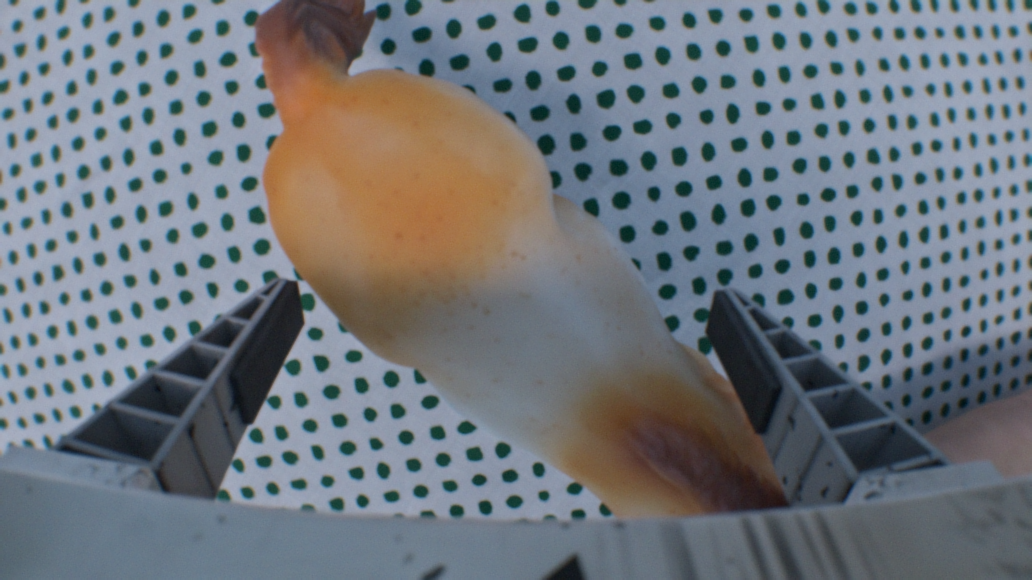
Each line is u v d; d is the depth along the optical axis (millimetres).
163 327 219
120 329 219
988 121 218
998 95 216
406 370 225
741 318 105
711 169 217
